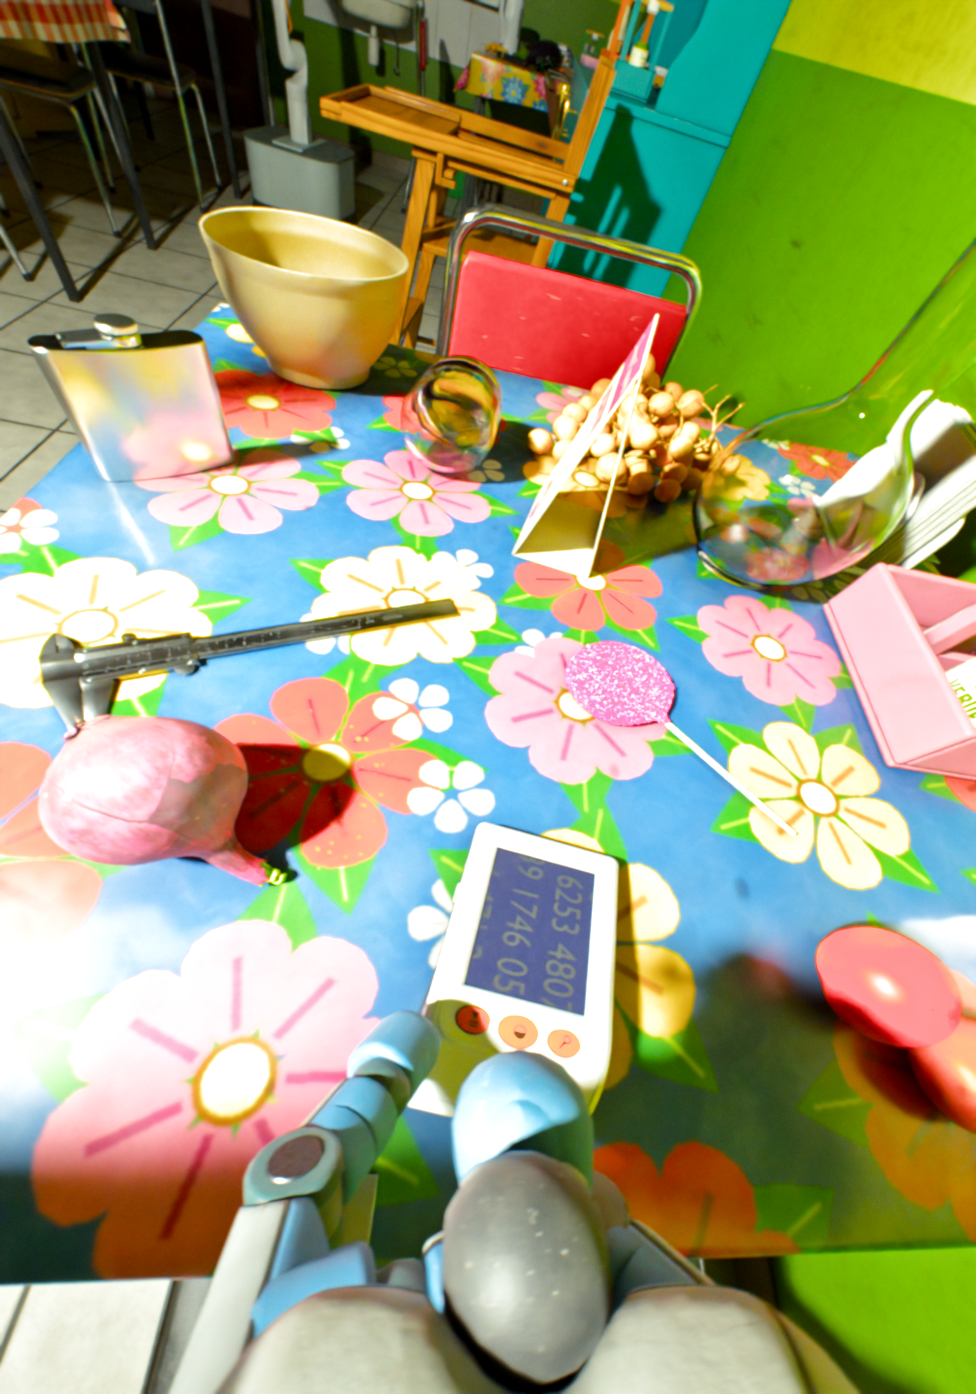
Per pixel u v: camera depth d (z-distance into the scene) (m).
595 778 0.305
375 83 3.339
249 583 0.335
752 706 0.367
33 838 0.228
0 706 0.257
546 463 0.496
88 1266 0.164
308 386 0.480
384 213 3.110
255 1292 0.091
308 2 3.065
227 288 0.407
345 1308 0.058
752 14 1.278
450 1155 0.197
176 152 2.957
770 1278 0.676
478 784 0.288
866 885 0.302
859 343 0.830
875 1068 0.246
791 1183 0.214
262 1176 0.115
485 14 3.073
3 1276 0.159
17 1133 0.177
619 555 0.436
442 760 0.291
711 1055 0.235
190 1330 0.336
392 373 0.533
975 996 0.277
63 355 0.289
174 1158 0.181
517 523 0.432
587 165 1.530
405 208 3.253
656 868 0.281
